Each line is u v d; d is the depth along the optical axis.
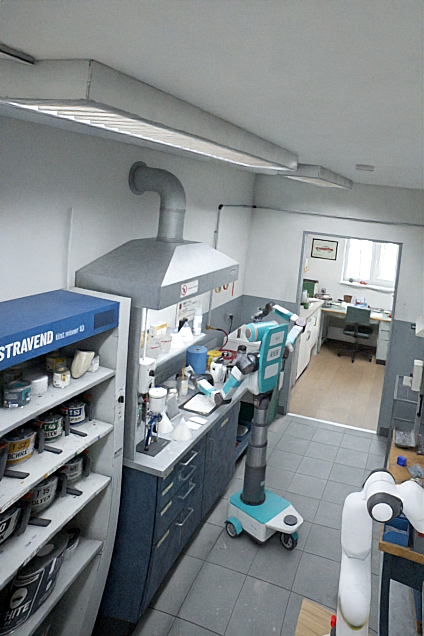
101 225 2.639
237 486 3.627
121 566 2.445
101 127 1.267
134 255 2.607
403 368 4.681
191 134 1.244
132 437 2.397
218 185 4.129
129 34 0.677
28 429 1.897
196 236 3.826
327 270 7.761
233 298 4.815
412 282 4.640
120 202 2.789
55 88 0.861
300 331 3.509
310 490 3.683
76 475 2.229
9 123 1.928
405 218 4.642
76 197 2.409
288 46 0.667
